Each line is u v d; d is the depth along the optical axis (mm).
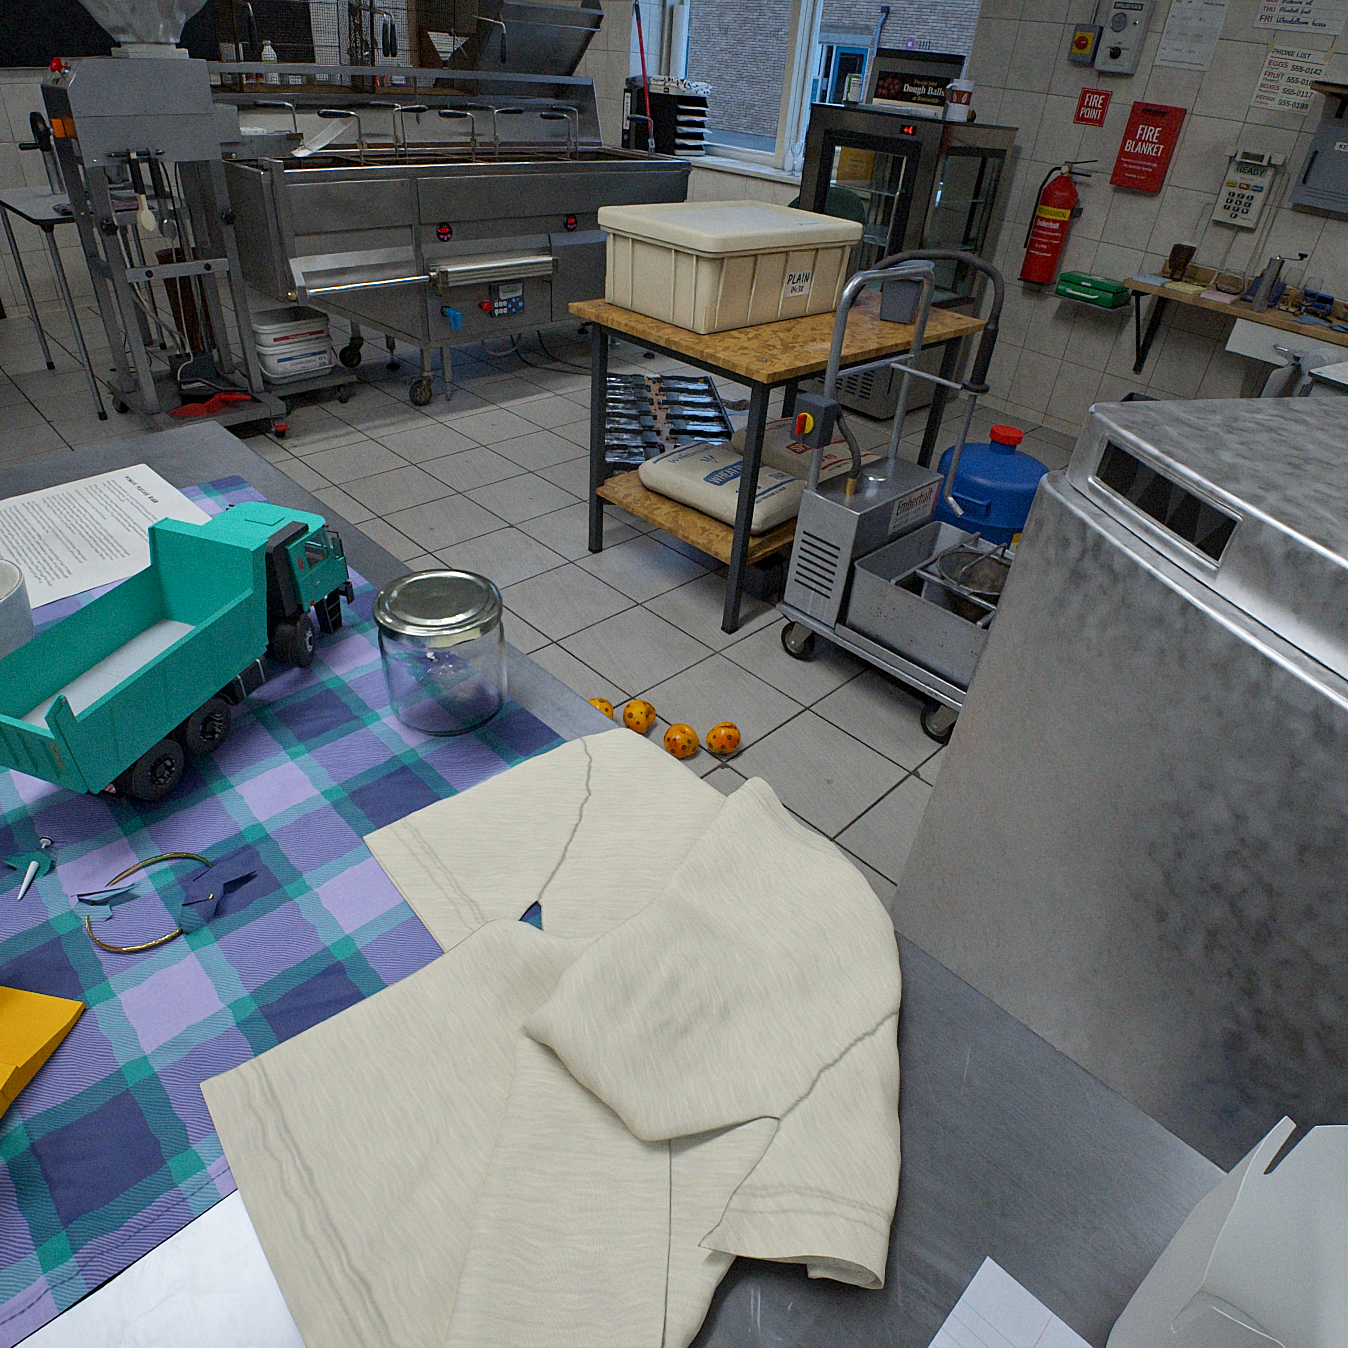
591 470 2418
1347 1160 252
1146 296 3403
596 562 2527
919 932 1387
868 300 2473
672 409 3222
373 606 490
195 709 470
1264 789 758
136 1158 313
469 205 3166
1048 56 3291
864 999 378
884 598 1912
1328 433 981
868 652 1992
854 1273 298
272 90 3191
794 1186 312
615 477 2505
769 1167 319
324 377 3319
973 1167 339
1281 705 730
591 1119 335
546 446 3214
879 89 3956
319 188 2756
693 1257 295
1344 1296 264
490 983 383
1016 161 3546
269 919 407
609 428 3004
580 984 356
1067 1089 370
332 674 565
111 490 756
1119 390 3627
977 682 1175
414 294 3185
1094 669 939
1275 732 739
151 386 2832
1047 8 3219
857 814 1767
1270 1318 286
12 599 497
